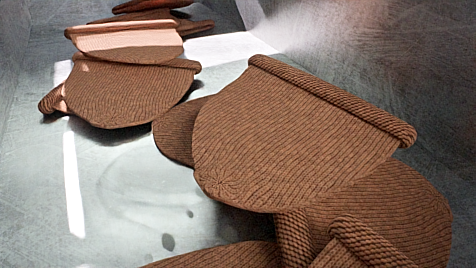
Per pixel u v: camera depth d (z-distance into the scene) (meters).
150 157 0.377
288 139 0.315
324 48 0.533
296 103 0.357
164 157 0.378
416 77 0.384
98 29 0.584
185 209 0.314
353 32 0.463
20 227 0.283
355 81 0.487
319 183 0.275
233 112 0.350
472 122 0.328
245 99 0.368
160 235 0.287
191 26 0.731
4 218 0.290
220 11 0.881
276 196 0.266
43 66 0.593
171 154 0.374
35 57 0.632
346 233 0.217
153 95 0.468
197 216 0.307
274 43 0.672
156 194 0.329
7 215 0.293
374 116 0.315
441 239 0.275
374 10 0.416
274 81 0.385
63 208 0.306
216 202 0.323
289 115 0.343
